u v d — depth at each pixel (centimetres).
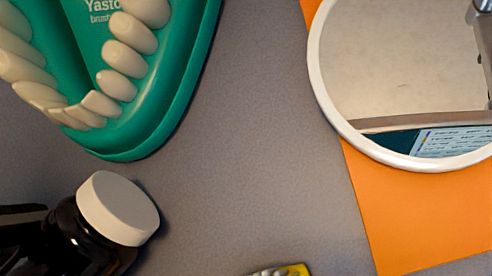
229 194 15.1
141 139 13.3
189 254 15.6
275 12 13.6
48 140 14.7
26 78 10.6
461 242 14.7
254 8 13.5
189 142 14.7
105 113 11.2
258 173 14.9
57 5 12.3
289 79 14.2
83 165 14.9
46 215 12.2
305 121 14.5
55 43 11.8
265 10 13.6
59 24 12.1
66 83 11.8
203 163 14.9
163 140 14.2
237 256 15.6
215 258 15.6
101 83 10.3
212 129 14.6
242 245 15.5
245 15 13.6
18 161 14.9
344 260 15.5
